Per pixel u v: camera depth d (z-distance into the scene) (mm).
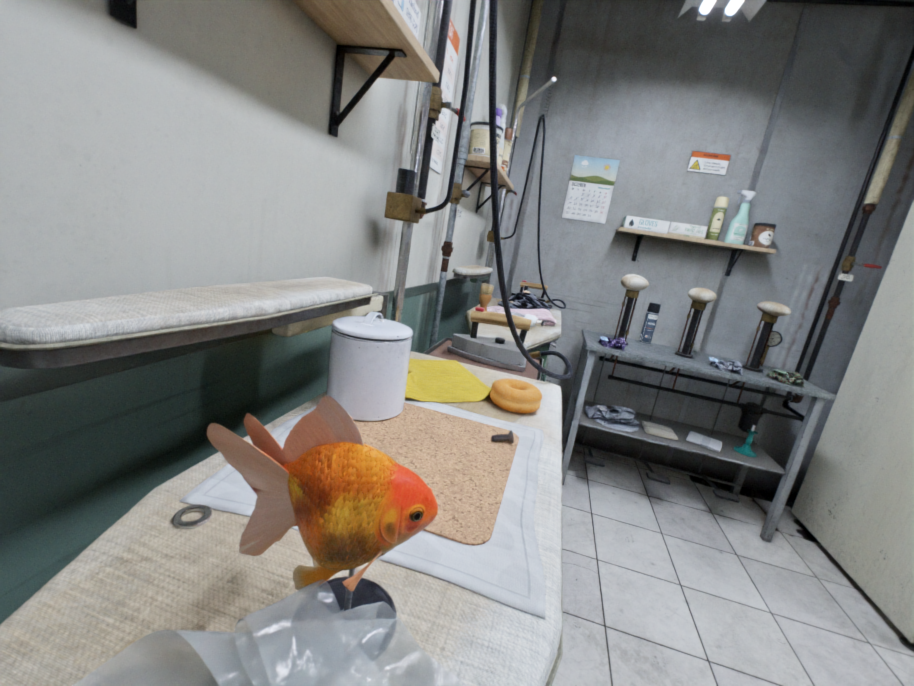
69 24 371
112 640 259
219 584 308
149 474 552
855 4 2006
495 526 421
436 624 306
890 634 1596
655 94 2316
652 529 2004
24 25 343
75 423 448
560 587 368
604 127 2407
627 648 1353
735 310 2416
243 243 628
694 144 2315
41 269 389
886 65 2058
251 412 729
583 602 1507
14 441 397
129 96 432
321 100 736
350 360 574
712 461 2601
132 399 506
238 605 295
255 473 284
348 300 665
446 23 1000
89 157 408
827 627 1579
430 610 316
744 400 2492
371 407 590
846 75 2102
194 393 597
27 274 380
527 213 2597
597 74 2367
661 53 2275
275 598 305
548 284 2645
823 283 2288
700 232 2273
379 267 1122
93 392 459
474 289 2527
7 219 358
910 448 1681
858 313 2274
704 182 2337
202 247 558
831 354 2340
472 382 848
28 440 408
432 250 1548
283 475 277
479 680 271
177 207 510
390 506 251
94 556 315
